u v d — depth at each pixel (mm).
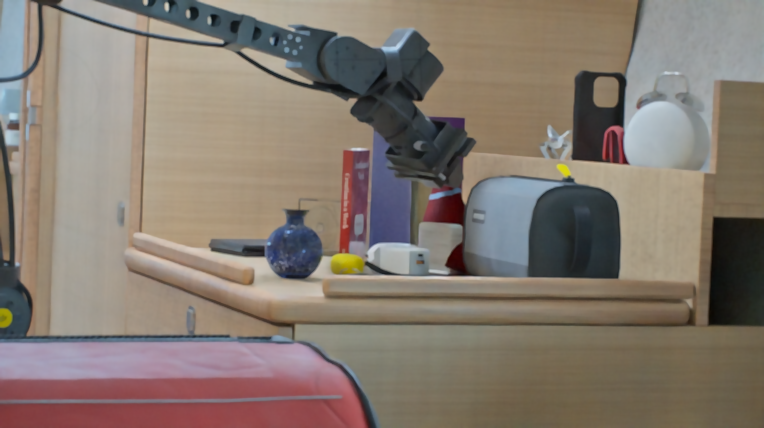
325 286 2183
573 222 2302
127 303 2833
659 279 2413
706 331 2337
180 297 2559
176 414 1161
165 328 2628
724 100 2321
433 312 2221
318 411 1186
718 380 2346
